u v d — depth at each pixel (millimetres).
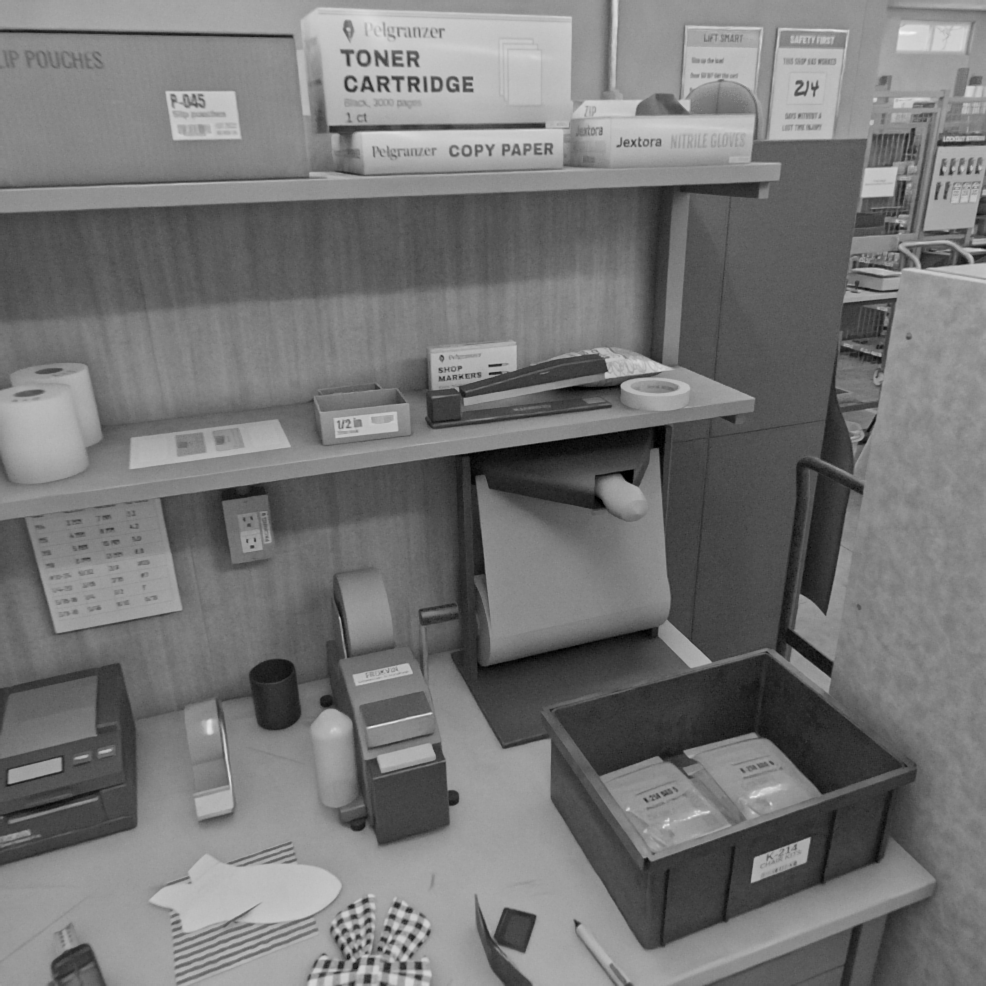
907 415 1073
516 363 1413
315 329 1363
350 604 1355
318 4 3448
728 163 1213
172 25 3300
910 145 6945
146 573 1399
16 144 911
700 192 1387
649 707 1317
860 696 1239
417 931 1086
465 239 1394
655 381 1387
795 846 1089
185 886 1159
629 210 1477
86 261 1212
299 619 1553
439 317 1429
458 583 1647
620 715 1300
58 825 1214
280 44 963
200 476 1095
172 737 1462
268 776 1367
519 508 1456
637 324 1569
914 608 1113
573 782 1196
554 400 1375
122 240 1218
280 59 968
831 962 1221
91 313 1239
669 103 1210
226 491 1411
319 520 1492
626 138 1142
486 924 1038
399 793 1191
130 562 1383
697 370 1675
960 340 981
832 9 4247
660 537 1561
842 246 1685
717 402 1347
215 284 1284
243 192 986
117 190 941
